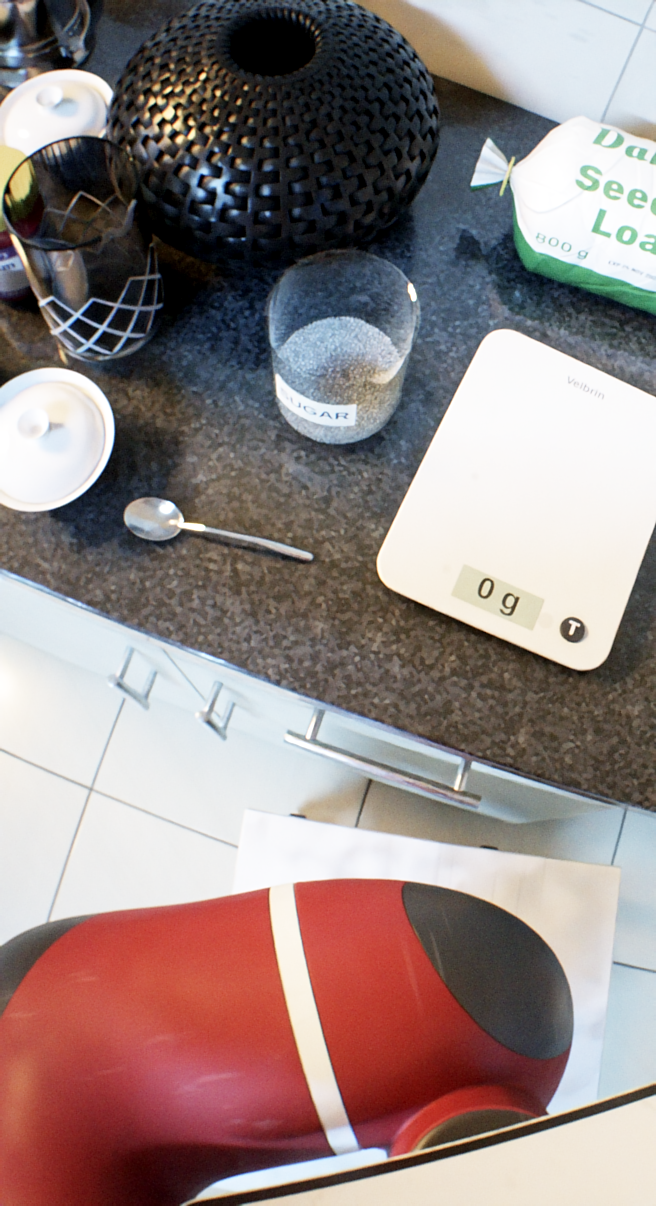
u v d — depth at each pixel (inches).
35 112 22.93
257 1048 13.07
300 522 24.37
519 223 27.34
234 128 21.34
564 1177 11.03
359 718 23.50
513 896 29.41
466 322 27.95
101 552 22.25
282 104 21.65
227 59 21.24
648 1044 53.96
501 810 46.12
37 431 20.45
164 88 21.14
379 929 15.02
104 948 13.65
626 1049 53.44
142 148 21.29
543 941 17.57
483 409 26.44
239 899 15.42
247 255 22.93
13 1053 11.73
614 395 27.97
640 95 29.78
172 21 22.44
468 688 24.47
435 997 14.64
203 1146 12.49
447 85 30.75
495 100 31.19
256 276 26.16
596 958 29.57
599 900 30.27
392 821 53.73
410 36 29.27
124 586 22.21
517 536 25.55
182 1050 12.69
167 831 49.02
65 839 46.70
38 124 22.89
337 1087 13.41
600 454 27.19
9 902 44.27
